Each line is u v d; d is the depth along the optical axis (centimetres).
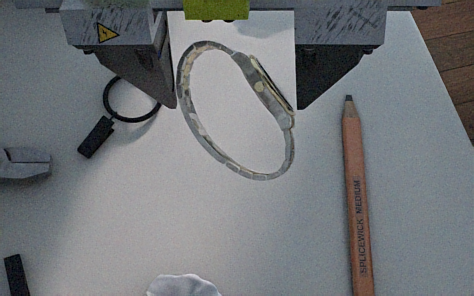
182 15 55.3
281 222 48.2
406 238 48.4
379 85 53.8
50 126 50.1
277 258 47.1
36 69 52.1
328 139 51.4
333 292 46.3
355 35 31.3
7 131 49.6
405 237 48.5
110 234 46.9
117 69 34.7
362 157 50.1
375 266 47.4
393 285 46.9
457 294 46.9
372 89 53.6
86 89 51.7
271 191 49.2
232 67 53.5
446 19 150.4
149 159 49.6
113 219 47.4
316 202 49.1
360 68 54.4
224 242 47.3
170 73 36.9
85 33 32.0
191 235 47.3
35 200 47.5
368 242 47.2
